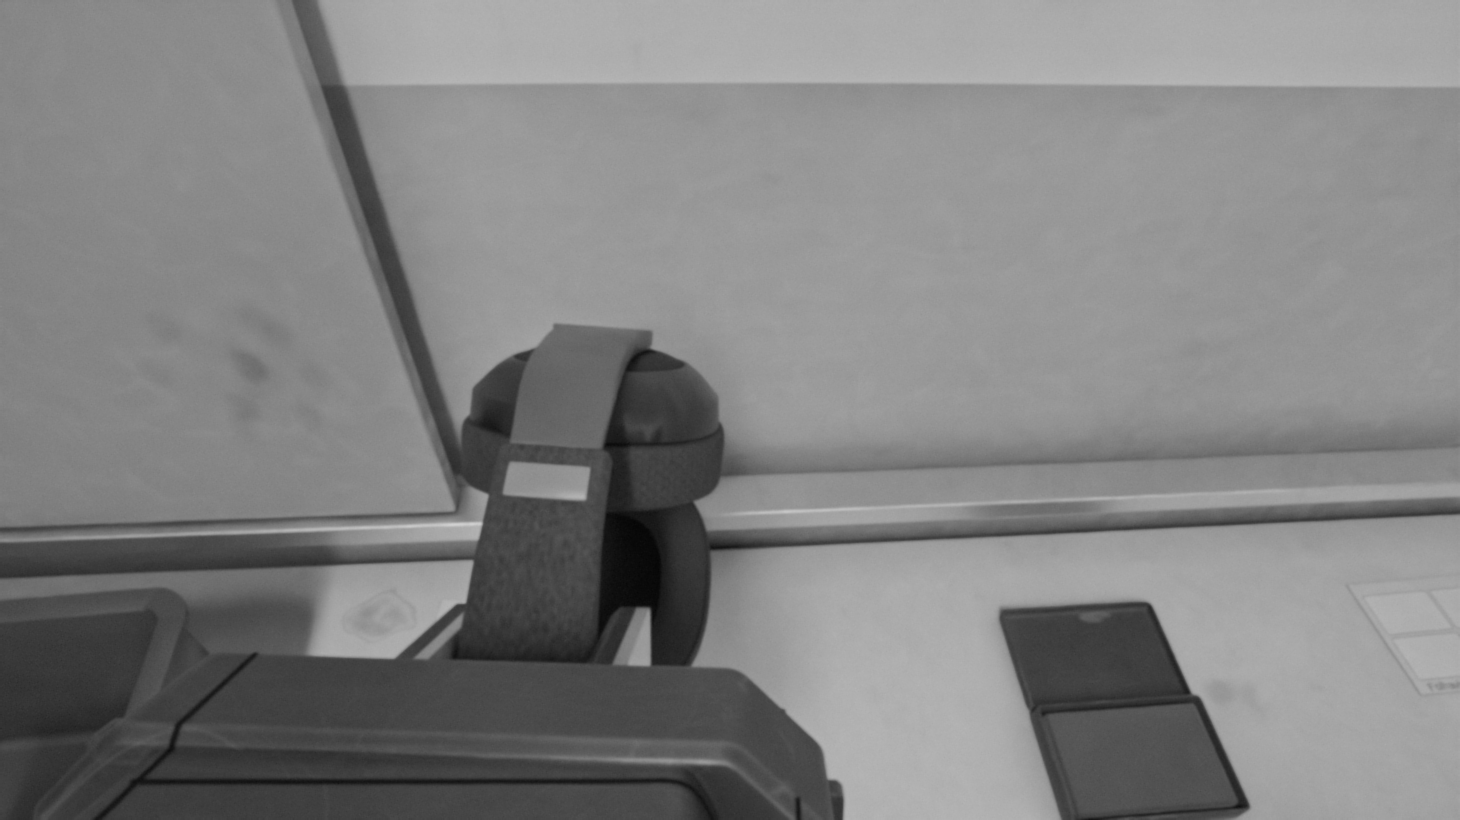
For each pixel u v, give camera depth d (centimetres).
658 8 33.3
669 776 11.5
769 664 55.4
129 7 28.5
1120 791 49.3
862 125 37.9
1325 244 45.3
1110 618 58.3
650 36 34.1
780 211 41.0
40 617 40.6
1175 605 59.5
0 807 47.0
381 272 39.2
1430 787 51.5
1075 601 59.5
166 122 31.7
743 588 59.2
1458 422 58.6
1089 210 42.4
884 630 57.4
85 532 49.9
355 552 60.0
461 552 61.0
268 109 31.7
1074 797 49.0
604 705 12.7
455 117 36.1
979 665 55.9
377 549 59.9
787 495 53.9
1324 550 63.2
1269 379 53.4
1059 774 49.7
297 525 50.8
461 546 60.4
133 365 40.7
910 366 50.0
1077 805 48.7
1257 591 60.6
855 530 62.8
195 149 32.6
